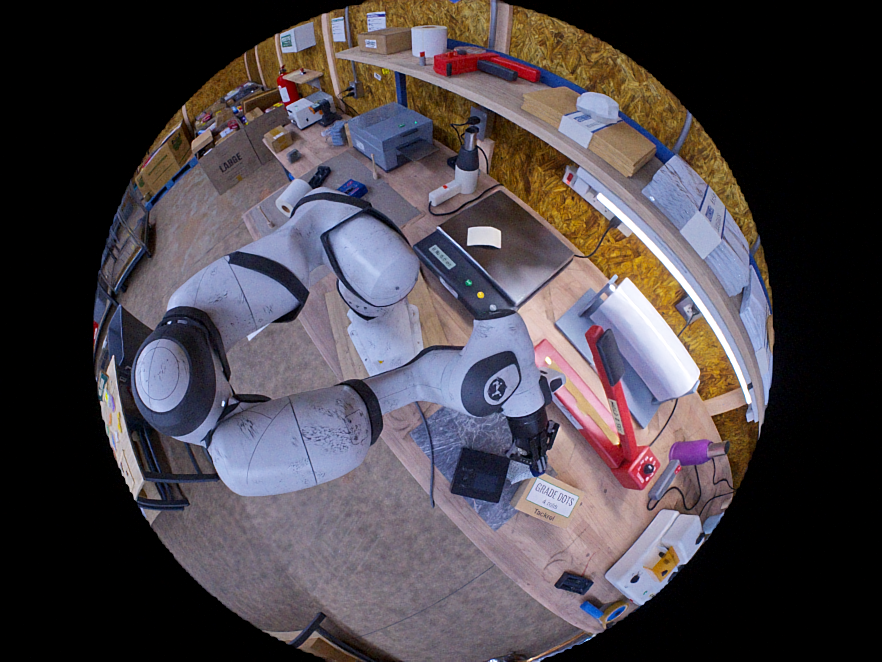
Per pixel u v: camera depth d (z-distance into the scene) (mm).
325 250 399
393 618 1148
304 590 1188
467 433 683
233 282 290
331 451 283
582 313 767
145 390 166
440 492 637
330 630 1069
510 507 621
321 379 1634
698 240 307
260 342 1708
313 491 1421
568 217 856
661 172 315
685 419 672
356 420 315
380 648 1028
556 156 723
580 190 455
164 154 1878
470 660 969
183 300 258
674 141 379
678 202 309
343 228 392
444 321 778
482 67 469
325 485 1435
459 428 687
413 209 907
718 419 667
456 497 633
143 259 2026
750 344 271
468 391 399
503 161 912
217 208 2152
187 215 2167
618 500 610
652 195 340
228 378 299
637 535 565
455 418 695
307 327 774
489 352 425
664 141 406
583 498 620
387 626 1119
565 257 764
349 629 1090
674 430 663
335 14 648
